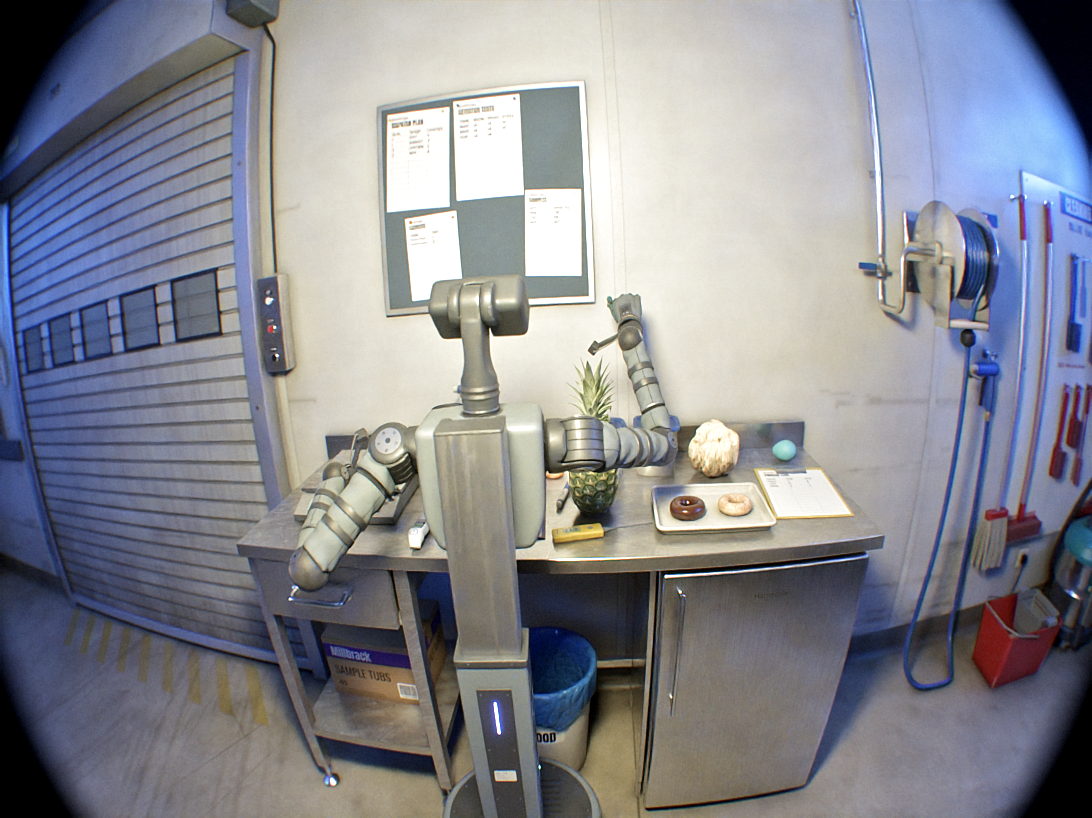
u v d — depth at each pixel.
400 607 1.271
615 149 1.527
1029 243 1.403
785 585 1.163
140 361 1.771
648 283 1.625
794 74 1.403
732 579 1.167
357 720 1.495
